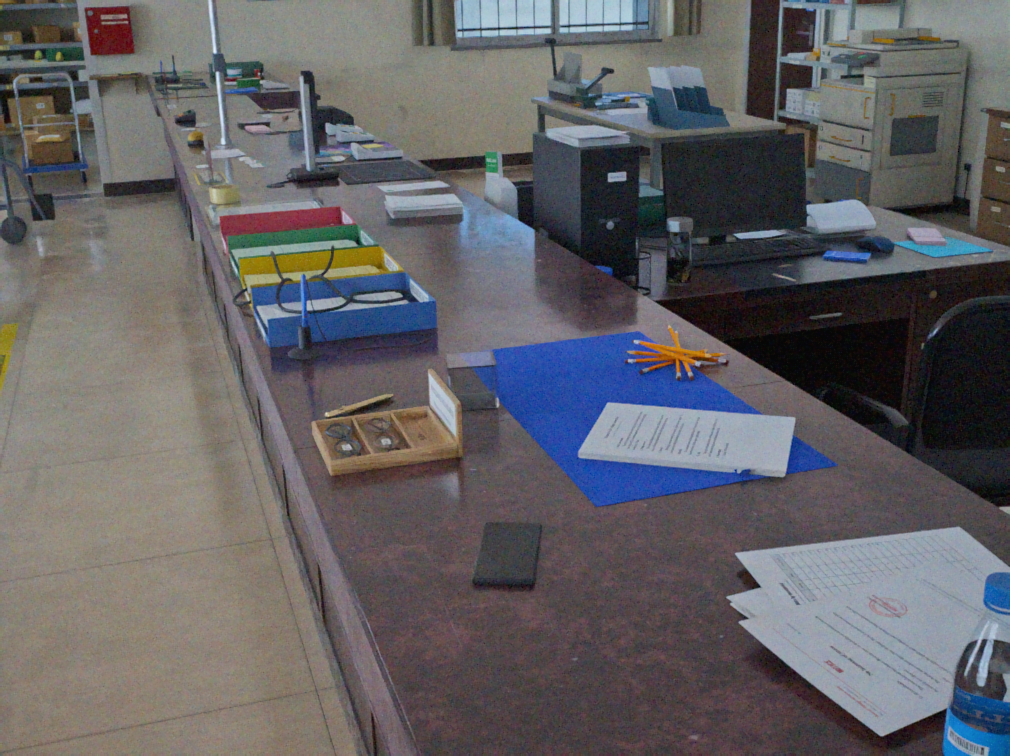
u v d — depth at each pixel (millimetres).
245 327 2403
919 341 3273
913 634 1228
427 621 1301
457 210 3433
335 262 2776
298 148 4773
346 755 2441
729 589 1352
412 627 1289
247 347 2415
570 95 6955
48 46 11943
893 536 1441
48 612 3015
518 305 2499
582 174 2983
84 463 3932
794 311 3112
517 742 1094
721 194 3334
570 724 1118
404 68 9049
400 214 3397
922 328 3262
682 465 1677
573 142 3036
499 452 1747
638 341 2152
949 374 2372
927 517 1514
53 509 3597
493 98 9344
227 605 3030
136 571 3213
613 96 7284
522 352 2193
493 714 1136
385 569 1415
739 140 3326
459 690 1175
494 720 1127
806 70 8911
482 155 9465
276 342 2257
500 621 1297
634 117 6286
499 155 3834
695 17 9479
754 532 1485
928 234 3473
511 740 1097
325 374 2101
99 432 4196
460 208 3436
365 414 1841
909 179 7253
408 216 3400
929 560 1382
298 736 2505
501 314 2437
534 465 1699
